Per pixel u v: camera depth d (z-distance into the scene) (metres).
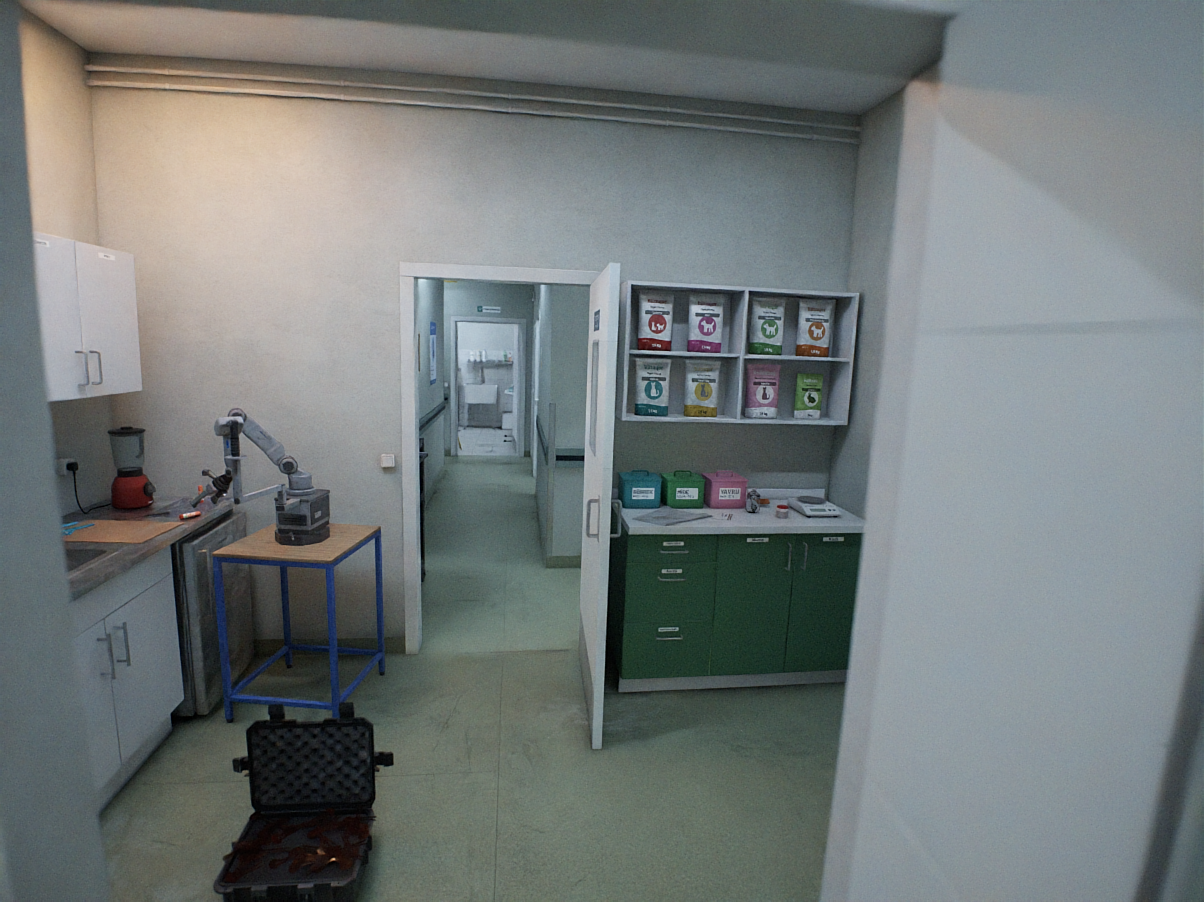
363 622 3.458
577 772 2.579
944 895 0.566
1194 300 0.357
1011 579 0.499
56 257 2.288
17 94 0.600
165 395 3.132
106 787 2.258
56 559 0.674
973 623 0.543
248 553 2.682
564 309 4.673
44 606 0.655
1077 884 0.424
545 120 3.167
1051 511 0.461
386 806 2.338
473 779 2.511
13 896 0.602
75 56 2.749
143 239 3.004
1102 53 0.418
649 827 2.288
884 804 0.672
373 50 2.816
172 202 2.995
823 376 3.578
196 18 2.536
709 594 3.119
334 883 1.832
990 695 0.519
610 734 2.847
